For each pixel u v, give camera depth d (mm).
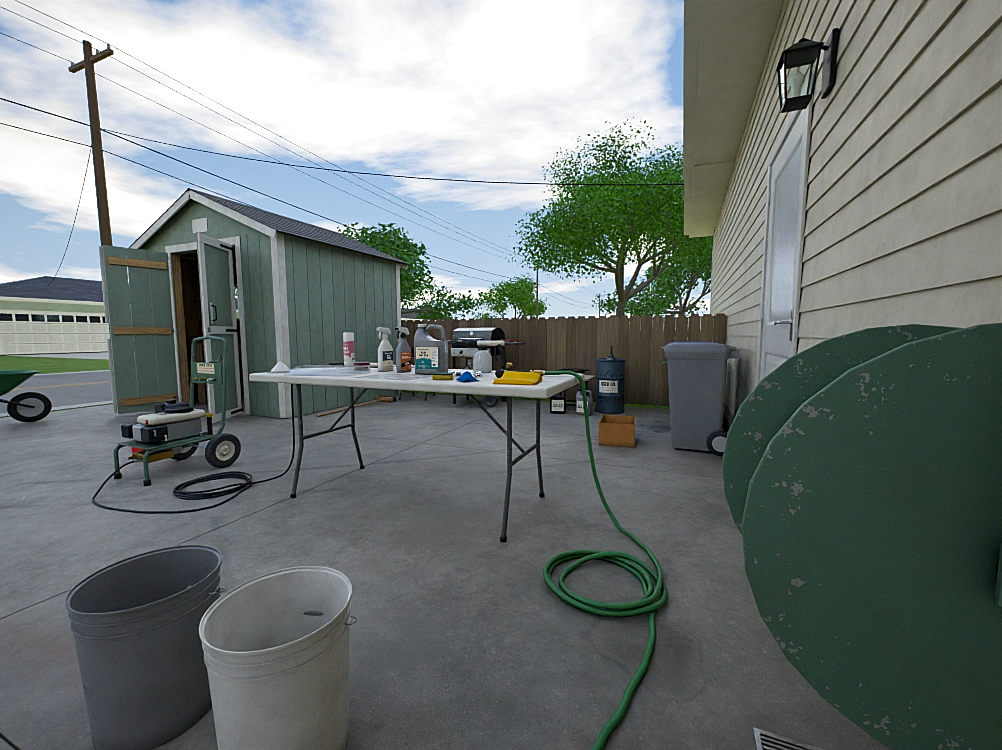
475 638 1346
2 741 1008
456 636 1355
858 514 365
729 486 599
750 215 3617
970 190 811
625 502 2431
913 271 1000
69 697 1130
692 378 3391
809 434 374
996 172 746
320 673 881
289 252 4831
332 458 3314
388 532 2070
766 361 2696
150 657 962
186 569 1208
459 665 1236
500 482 2765
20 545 1951
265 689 821
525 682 1175
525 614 1460
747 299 3603
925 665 356
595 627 1395
